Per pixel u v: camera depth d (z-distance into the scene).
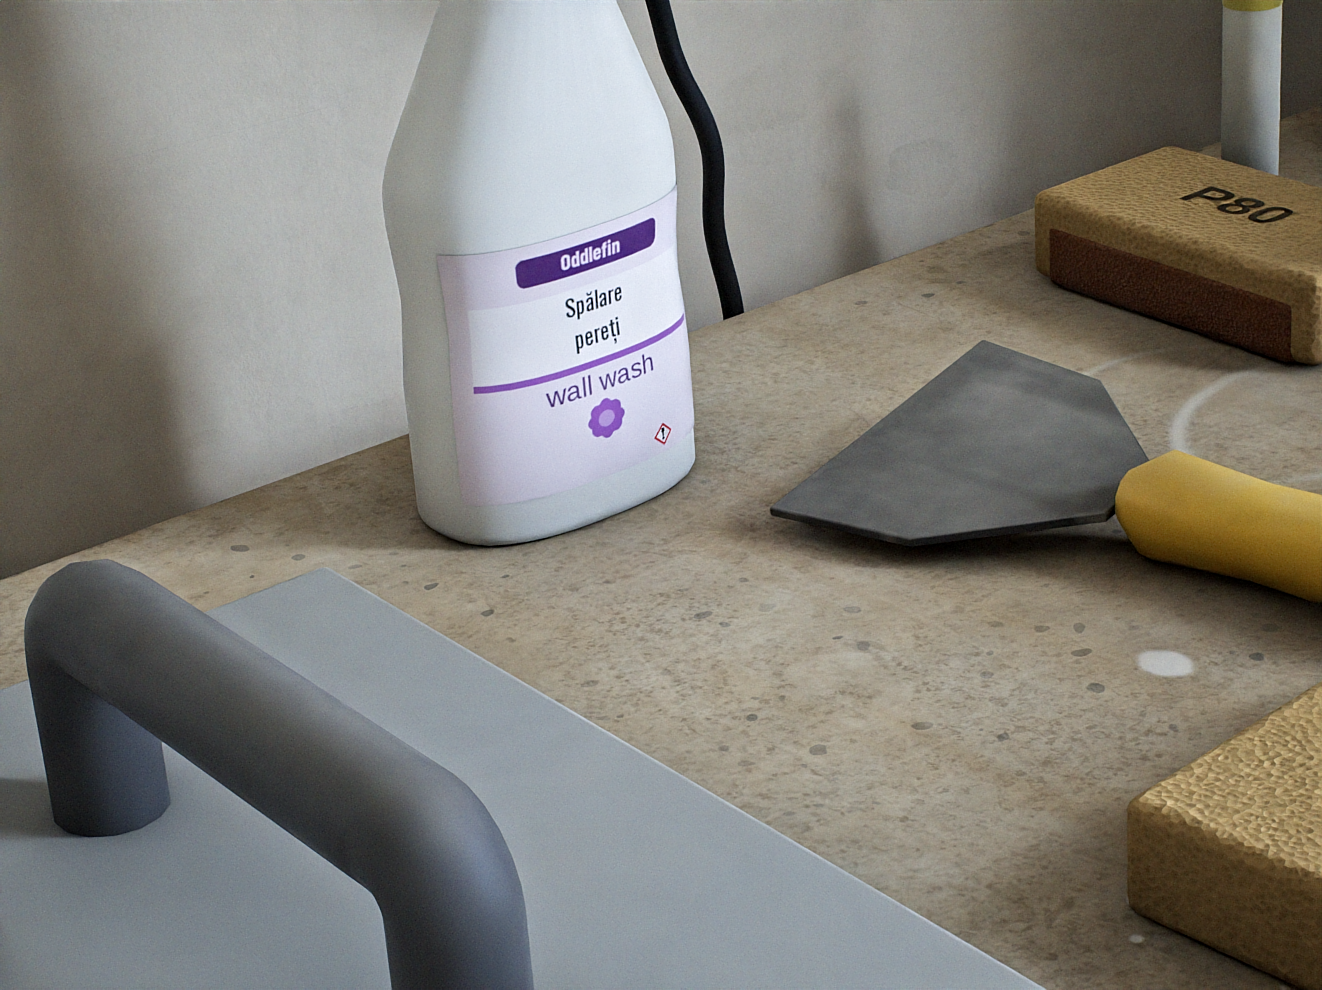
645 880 0.616
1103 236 0.949
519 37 0.780
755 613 0.782
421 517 0.841
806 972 0.582
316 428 0.947
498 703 0.689
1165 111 1.150
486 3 0.779
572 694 0.749
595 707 0.742
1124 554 0.798
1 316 0.866
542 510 0.824
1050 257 0.971
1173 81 1.148
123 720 0.638
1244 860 0.610
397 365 0.959
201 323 0.909
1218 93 1.166
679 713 0.736
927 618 0.772
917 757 0.709
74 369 0.886
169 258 0.895
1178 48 1.144
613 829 0.635
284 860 0.633
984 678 0.742
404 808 0.531
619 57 0.800
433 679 0.702
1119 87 1.130
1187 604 0.770
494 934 0.530
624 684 0.752
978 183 1.098
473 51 0.781
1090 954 0.630
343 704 0.570
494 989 0.534
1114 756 0.703
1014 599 0.779
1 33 0.839
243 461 0.933
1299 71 1.192
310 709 0.561
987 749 0.710
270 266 0.918
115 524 0.911
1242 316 0.910
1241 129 0.990
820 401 0.904
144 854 0.639
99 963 0.602
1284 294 0.895
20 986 0.597
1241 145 0.992
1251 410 0.877
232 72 0.889
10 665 0.784
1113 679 0.737
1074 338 0.935
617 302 0.817
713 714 0.735
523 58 0.781
